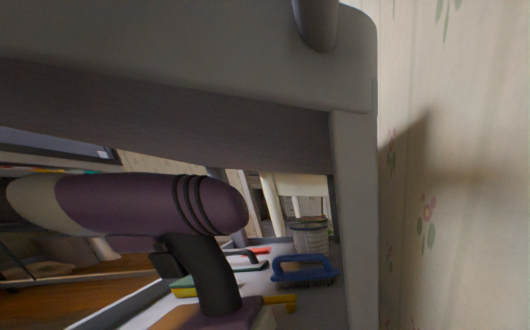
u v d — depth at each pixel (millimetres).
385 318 431
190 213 170
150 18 104
